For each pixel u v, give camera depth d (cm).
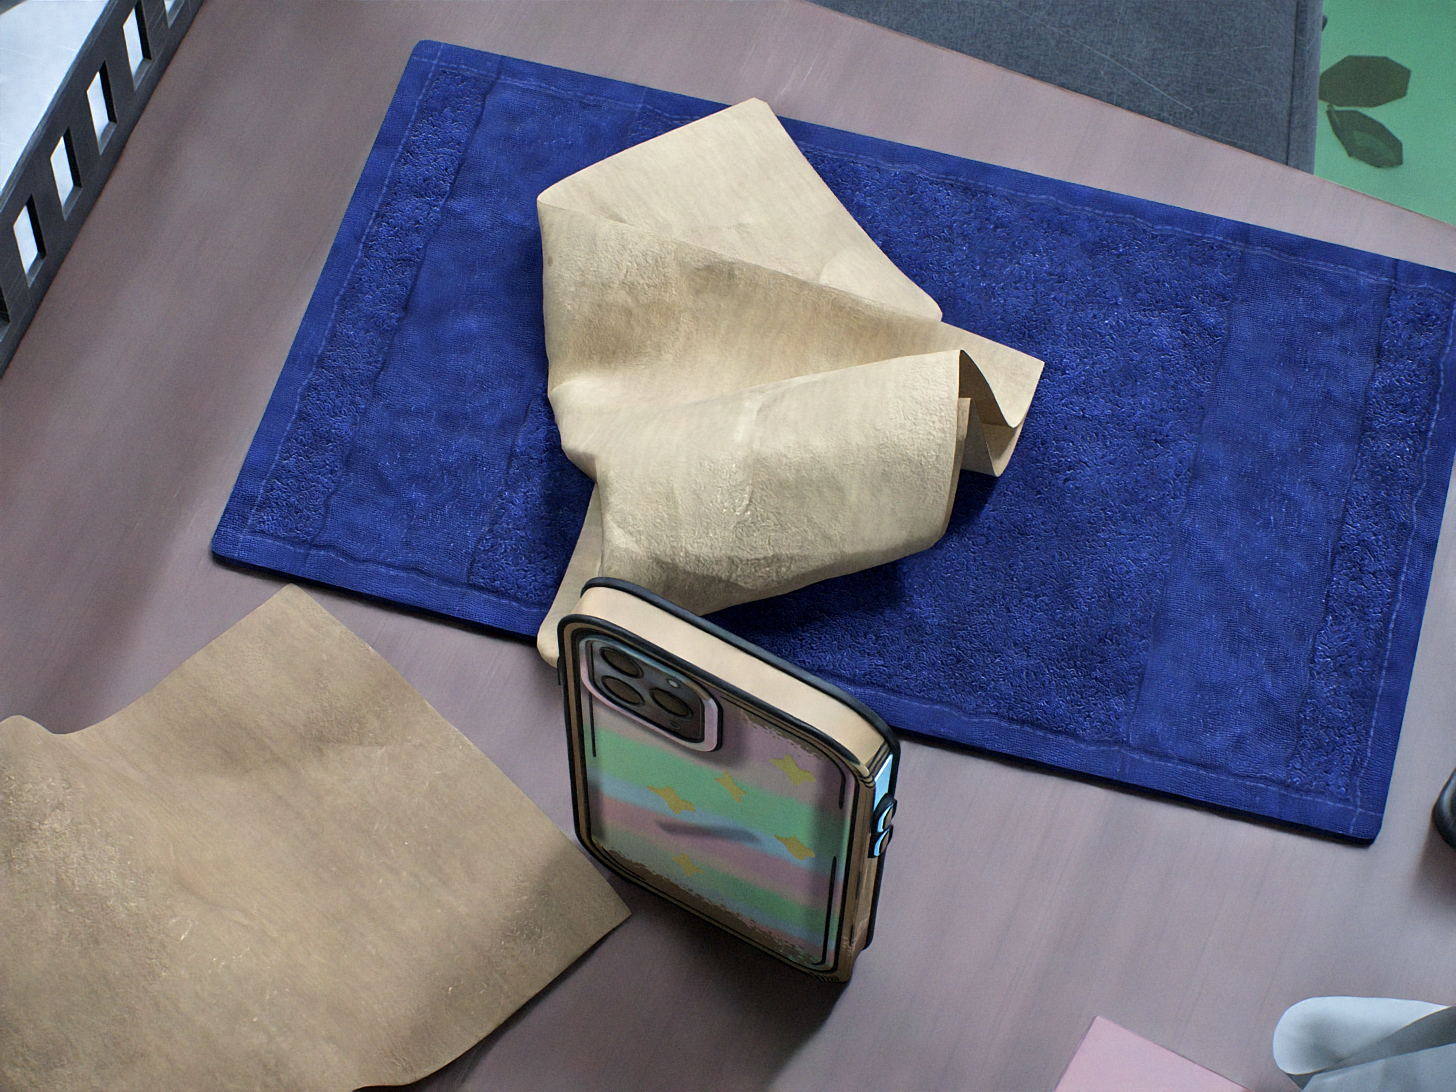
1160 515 88.1
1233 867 83.8
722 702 70.4
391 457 88.9
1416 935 82.9
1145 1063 79.8
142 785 83.6
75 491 88.9
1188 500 88.3
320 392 89.9
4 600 87.4
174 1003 78.1
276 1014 78.0
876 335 88.7
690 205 91.3
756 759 72.1
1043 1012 82.0
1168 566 87.4
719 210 91.4
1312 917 83.1
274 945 80.5
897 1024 81.8
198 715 85.3
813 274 90.3
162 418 90.0
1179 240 92.2
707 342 89.5
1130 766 84.7
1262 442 89.2
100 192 93.5
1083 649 86.3
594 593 71.2
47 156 87.6
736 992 82.3
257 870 83.2
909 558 87.5
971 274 91.7
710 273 89.0
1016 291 91.4
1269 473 88.7
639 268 88.9
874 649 86.3
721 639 70.1
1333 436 89.3
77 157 90.0
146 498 88.8
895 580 87.2
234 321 91.4
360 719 85.2
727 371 89.4
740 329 89.3
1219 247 92.1
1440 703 85.9
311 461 88.9
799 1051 81.5
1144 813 84.5
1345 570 87.3
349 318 91.0
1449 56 187.4
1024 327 90.9
